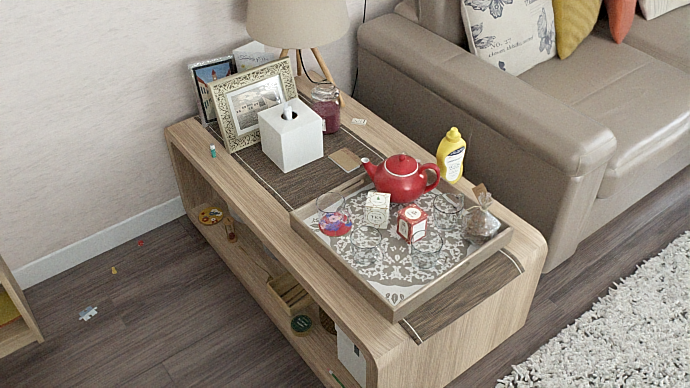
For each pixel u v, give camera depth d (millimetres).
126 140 2041
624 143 1992
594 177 1822
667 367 1817
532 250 1627
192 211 2294
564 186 1792
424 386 1639
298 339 1867
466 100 1954
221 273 2143
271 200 1762
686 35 2498
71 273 2152
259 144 1960
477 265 1564
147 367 1865
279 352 1899
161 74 1987
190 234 2289
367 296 1471
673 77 2276
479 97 1928
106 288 2099
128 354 1900
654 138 2026
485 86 1934
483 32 2100
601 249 2206
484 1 2063
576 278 2106
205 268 2161
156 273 2147
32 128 1819
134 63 1908
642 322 1940
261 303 1989
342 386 1740
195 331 1962
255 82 1889
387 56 2199
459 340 1613
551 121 1791
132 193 2176
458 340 1608
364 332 1418
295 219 1624
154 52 1929
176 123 2064
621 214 2340
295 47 1835
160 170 2197
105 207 2136
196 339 1939
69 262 2152
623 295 2020
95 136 1962
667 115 2106
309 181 1820
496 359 1871
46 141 1868
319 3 1788
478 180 2102
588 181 1810
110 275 2143
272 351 1902
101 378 1839
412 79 2149
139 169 2138
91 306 2042
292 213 1634
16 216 1943
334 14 1840
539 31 2205
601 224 2181
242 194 1783
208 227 2235
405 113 2288
